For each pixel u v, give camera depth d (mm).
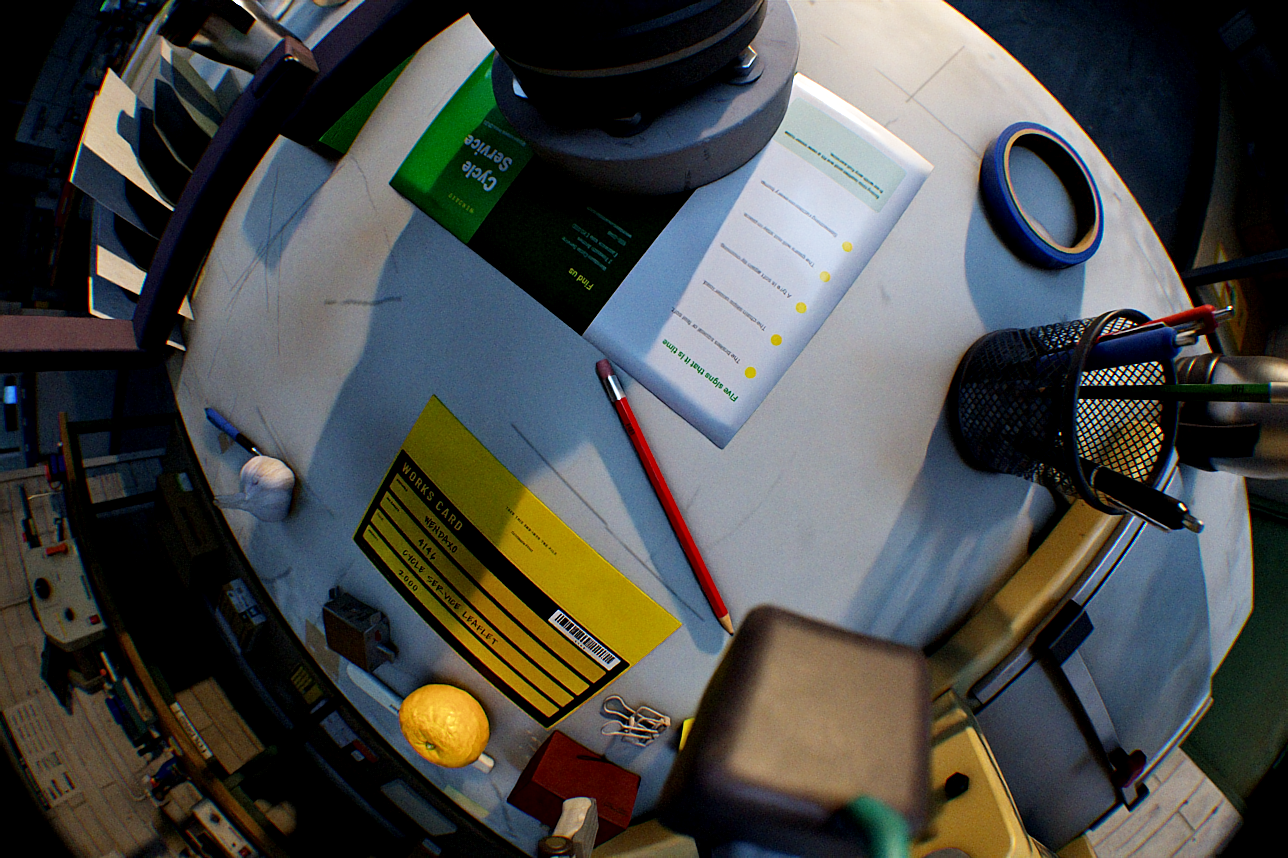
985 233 188
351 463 272
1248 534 121
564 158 188
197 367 320
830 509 215
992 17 755
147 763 472
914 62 186
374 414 265
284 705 1193
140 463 1339
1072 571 150
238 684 1161
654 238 224
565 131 181
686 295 222
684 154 177
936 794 115
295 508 290
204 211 126
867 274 204
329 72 118
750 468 222
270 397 289
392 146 253
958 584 202
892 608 210
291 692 1160
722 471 224
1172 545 126
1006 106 175
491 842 1020
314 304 273
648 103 171
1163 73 532
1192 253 527
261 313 288
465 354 248
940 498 203
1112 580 139
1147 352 73
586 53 123
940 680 175
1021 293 186
